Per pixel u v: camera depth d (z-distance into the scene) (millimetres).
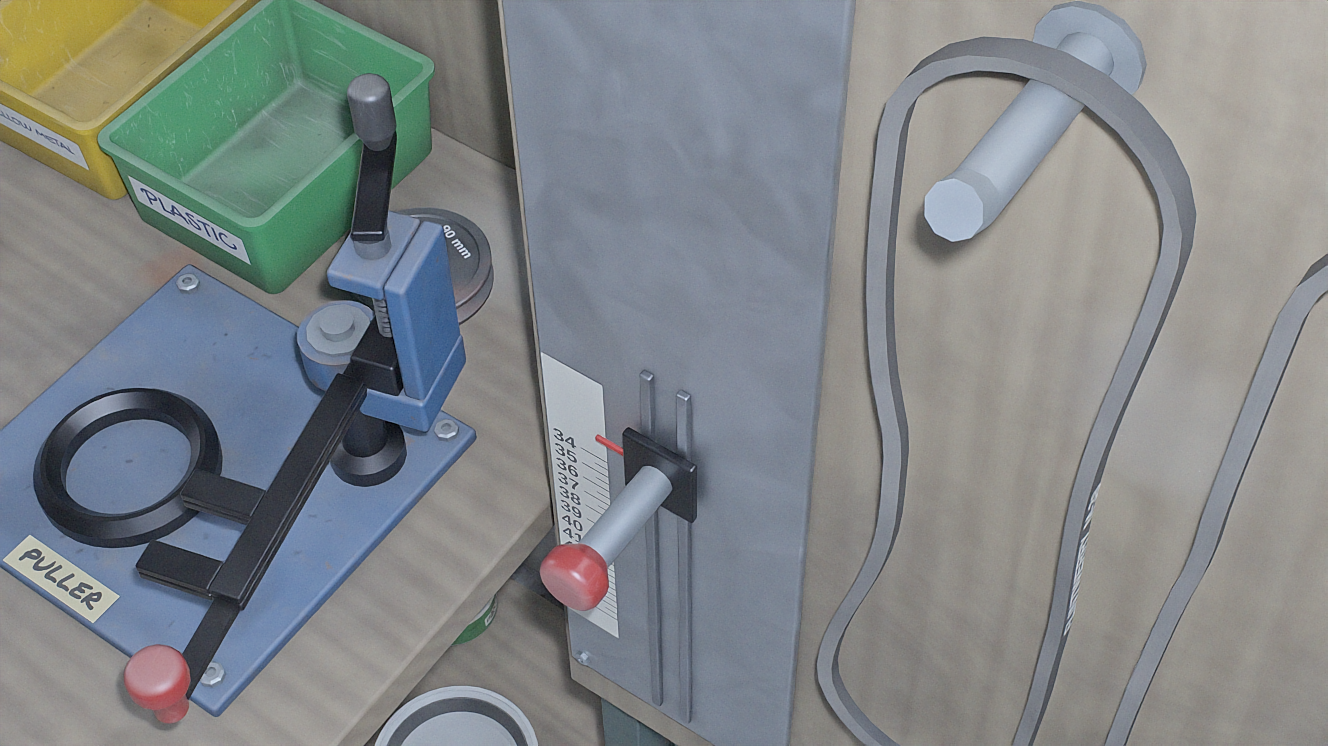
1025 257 636
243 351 1106
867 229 677
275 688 978
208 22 1282
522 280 1151
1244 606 695
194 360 1103
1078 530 666
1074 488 653
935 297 680
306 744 958
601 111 715
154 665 814
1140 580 723
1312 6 500
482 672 1578
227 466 1055
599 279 799
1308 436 613
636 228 755
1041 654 738
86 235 1180
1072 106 536
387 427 1051
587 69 702
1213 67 533
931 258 666
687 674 1013
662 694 1060
